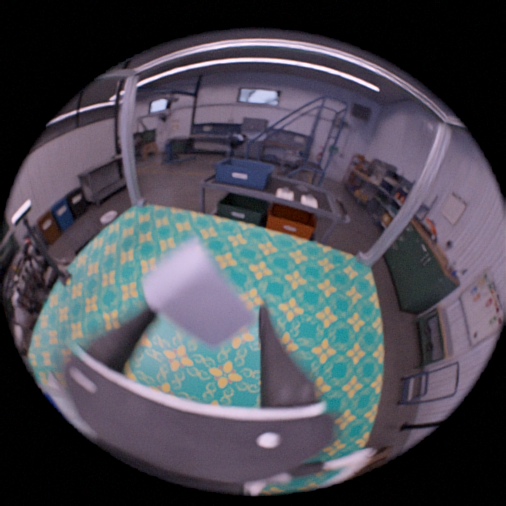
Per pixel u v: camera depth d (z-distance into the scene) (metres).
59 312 0.214
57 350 0.133
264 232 0.608
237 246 0.533
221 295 0.084
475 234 0.566
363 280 0.521
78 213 1.686
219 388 0.245
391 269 1.892
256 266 0.488
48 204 0.943
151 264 0.426
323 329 0.375
